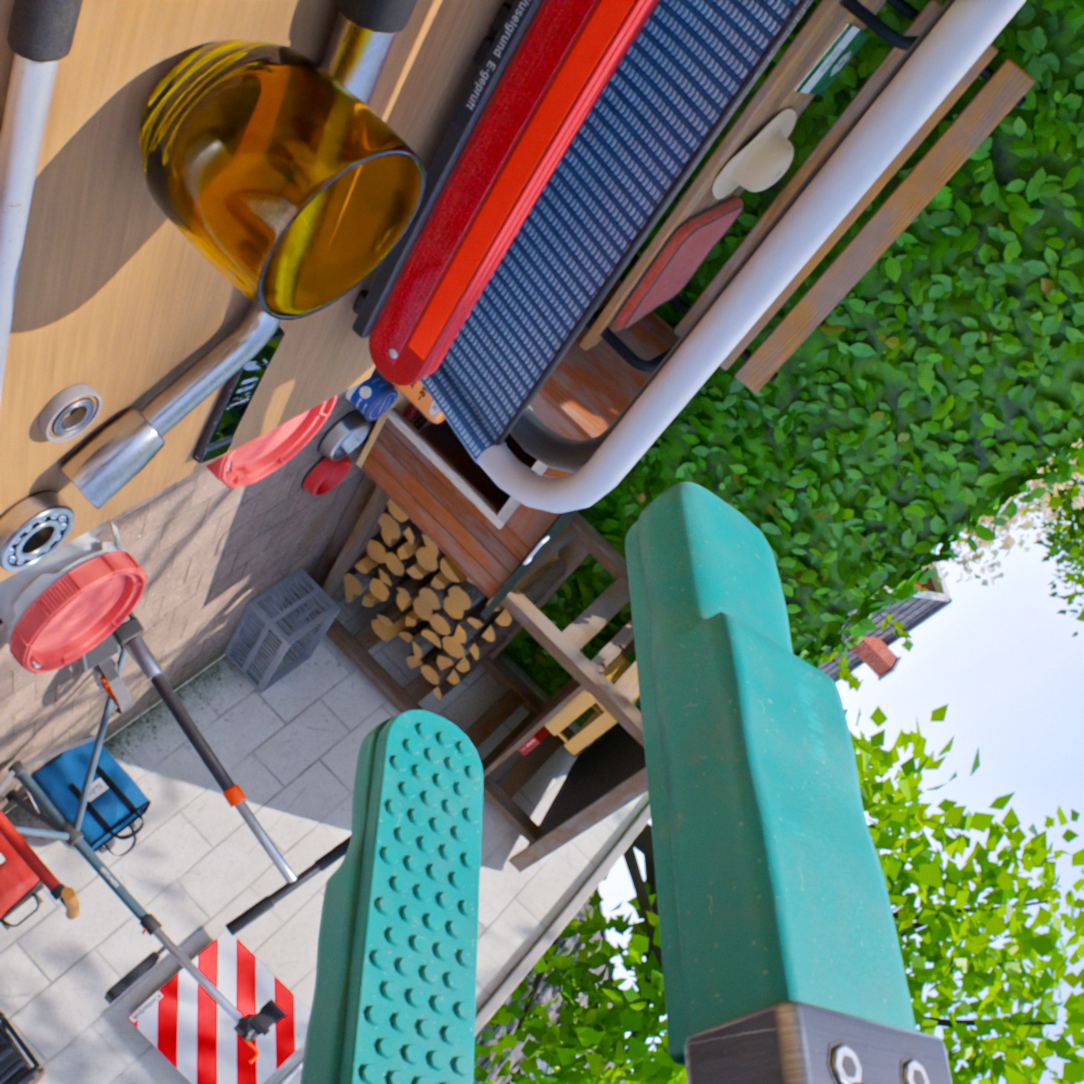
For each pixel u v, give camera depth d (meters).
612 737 4.203
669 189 0.483
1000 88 2.140
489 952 3.891
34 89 0.259
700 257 2.707
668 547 0.120
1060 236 2.446
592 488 0.574
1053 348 2.580
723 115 0.446
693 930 0.086
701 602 0.112
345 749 4.126
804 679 0.109
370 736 0.162
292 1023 3.322
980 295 2.621
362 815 0.151
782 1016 0.072
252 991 3.340
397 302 0.556
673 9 0.451
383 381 2.899
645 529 0.125
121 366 0.444
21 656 1.845
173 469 0.573
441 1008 0.133
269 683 4.079
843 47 2.198
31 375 0.393
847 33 2.124
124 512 2.355
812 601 3.531
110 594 2.032
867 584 3.373
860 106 2.326
